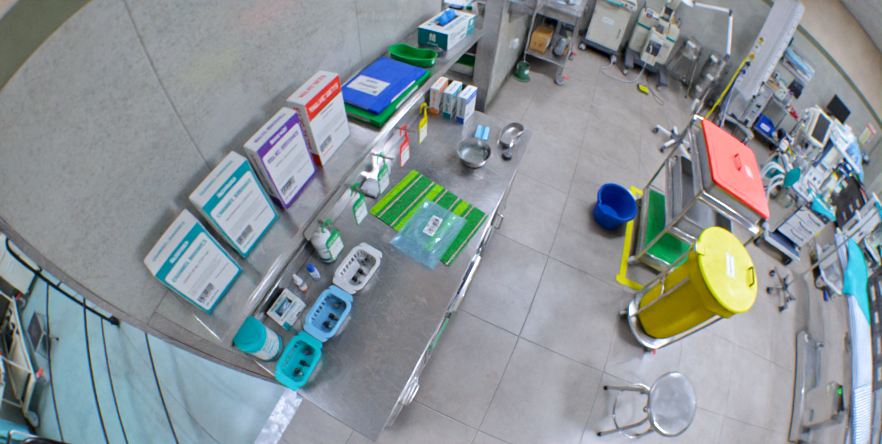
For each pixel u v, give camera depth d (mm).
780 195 2100
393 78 928
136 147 418
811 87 2284
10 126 144
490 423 1622
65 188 290
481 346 1854
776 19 1551
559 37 3449
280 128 586
